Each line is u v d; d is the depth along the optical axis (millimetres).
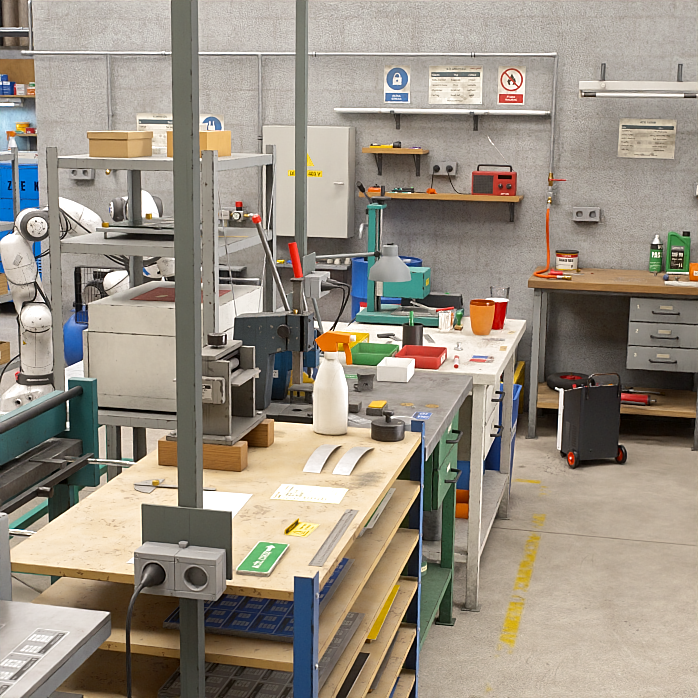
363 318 4946
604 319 6856
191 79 1915
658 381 6851
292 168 6934
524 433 6596
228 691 2265
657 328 6235
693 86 6271
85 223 4255
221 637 2209
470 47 6750
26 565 2198
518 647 3972
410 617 3226
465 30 6739
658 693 3671
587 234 6791
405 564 3280
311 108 7018
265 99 7071
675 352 6236
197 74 1938
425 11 6770
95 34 7235
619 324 6842
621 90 6444
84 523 2412
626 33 6549
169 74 7175
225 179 7215
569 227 6807
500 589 4450
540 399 6512
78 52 7218
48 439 3011
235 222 7250
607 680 3750
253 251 7258
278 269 7240
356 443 3012
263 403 3341
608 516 5266
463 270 6989
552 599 4365
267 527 2403
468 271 6983
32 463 2809
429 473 3656
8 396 4284
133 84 7238
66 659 1842
